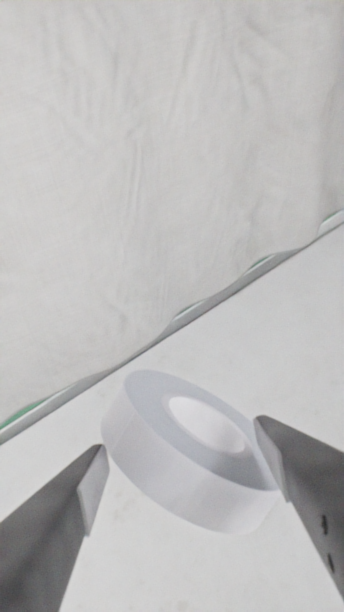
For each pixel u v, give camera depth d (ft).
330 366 1.926
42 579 0.334
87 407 1.900
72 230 1.512
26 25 1.128
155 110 1.537
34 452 1.789
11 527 0.387
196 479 0.519
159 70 1.466
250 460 0.596
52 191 1.399
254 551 1.492
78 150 1.387
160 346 2.075
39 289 1.598
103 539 1.557
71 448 1.786
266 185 2.093
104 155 1.458
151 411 0.576
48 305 1.659
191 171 1.749
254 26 1.602
